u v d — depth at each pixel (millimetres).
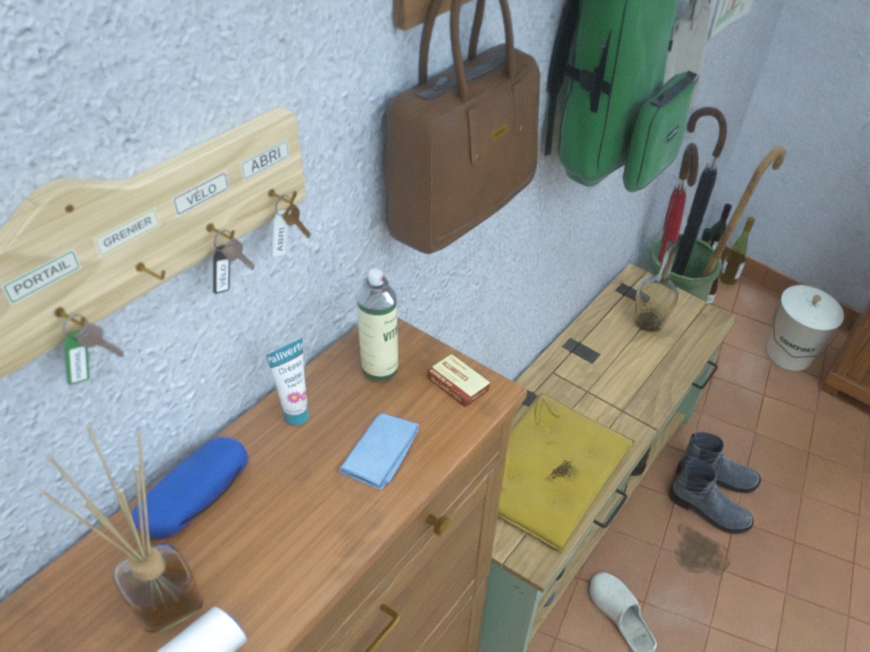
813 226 2987
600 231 2050
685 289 2413
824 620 2305
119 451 915
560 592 2138
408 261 1275
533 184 1549
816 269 3096
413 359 1186
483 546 1472
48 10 613
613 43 1274
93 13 644
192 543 934
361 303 1033
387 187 1072
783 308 2816
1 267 662
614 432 1916
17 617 842
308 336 1133
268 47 817
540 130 1460
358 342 1184
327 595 928
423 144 1001
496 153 1113
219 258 854
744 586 2321
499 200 1184
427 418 1122
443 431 1114
